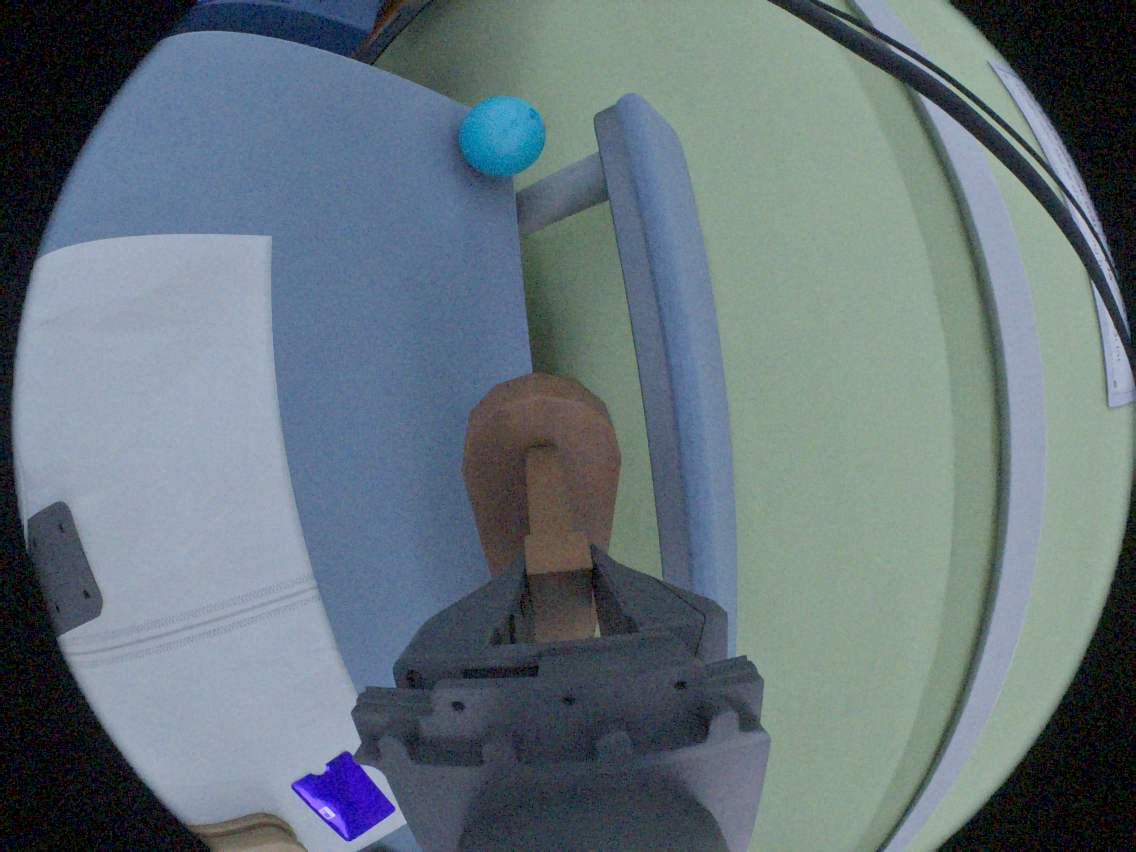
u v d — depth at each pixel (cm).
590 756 6.1
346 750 23.4
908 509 35.5
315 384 27.0
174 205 17.5
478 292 40.4
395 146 32.6
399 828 24.4
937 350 32.7
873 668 37.0
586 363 58.6
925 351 33.5
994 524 29.0
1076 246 6.8
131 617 13.7
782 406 43.6
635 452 55.2
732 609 41.6
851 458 39.3
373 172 30.9
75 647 8.2
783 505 44.1
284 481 24.3
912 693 33.4
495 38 65.2
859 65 31.0
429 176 35.9
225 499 20.8
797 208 39.9
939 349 32.5
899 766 32.3
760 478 45.6
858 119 33.3
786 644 43.9
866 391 37.9
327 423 27.6
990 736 23.7
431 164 36.1
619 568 12.7
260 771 17.3
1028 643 23.7
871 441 37.8
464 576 36.0
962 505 31.6
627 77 49.9
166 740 12.2
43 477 9.4
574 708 6.5
